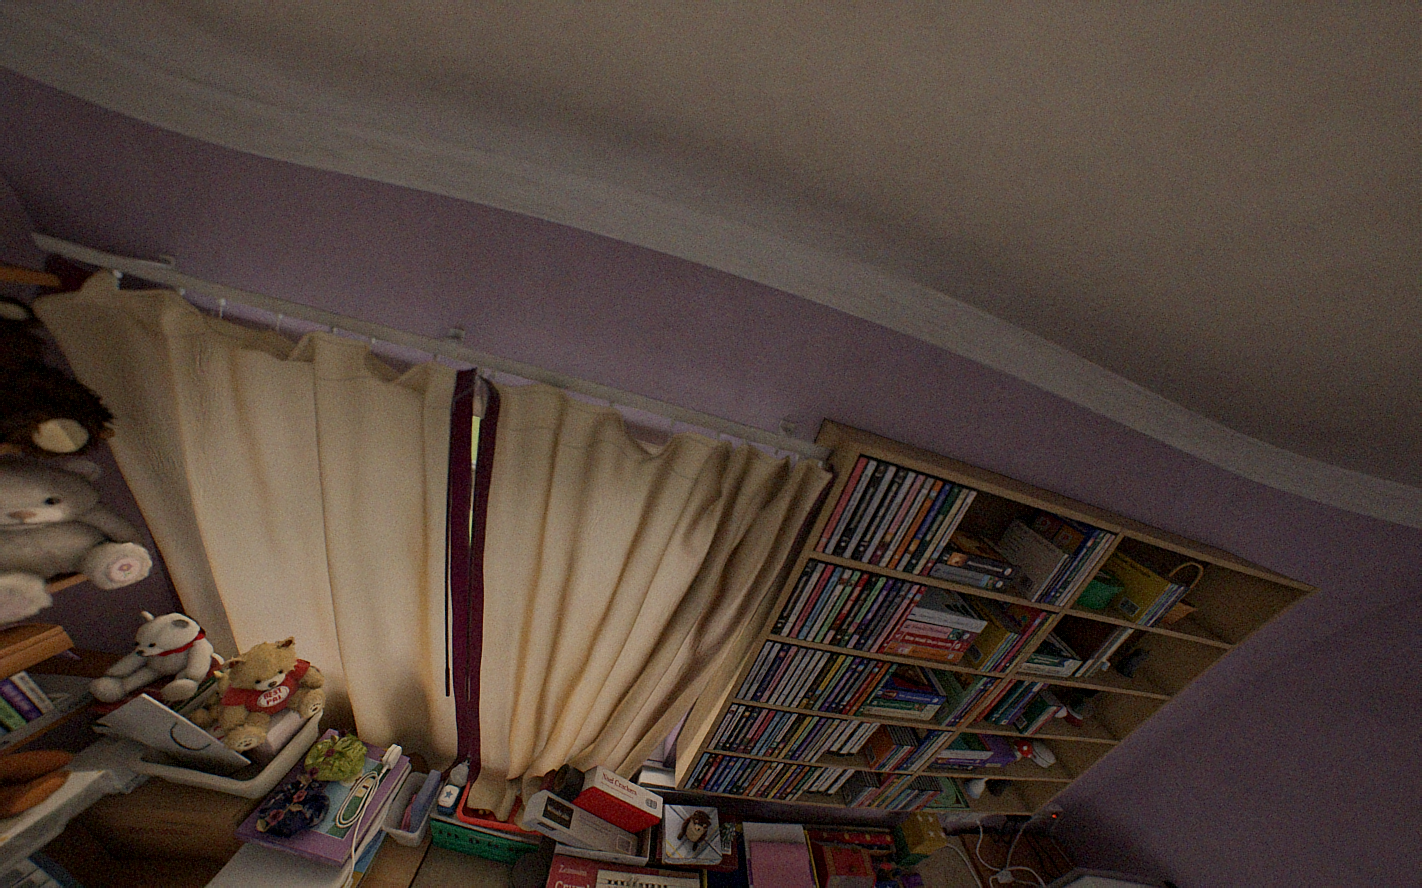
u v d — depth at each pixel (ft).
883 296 2.026
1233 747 3.374
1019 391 2.250
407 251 1.986
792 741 2.801
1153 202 0.633
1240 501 2.544
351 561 2.242
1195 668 2.666
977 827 4.421
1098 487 2.499
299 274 2.015
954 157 0.770
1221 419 2.050
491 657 2.677
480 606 2.497
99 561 1.847
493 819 2.929
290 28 0.924
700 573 2.247
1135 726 2.912
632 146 1.303
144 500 2.158
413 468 2.191
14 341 1.595
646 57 0.756
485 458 2.078
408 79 1.098
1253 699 3.338
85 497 1.886
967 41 0.474
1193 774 3.548
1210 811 3.408
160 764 2.207
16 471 1.731
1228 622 2.567
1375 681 2.925
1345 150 0.463
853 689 2.573
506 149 1.680
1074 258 0.984
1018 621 2.476
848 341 2.162
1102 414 2.279
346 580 2.261
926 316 2.063
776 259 1.970
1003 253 1.162
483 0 0.665
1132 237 0.765
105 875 2.366
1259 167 0.501
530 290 2.073
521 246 1.988
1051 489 2.506
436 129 1.575
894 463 2.010
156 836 2.295
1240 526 2.634
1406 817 2.801
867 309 2.073
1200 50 0.393
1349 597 2.912
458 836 2.881
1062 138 0.580
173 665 2.275
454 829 2.817
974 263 1.354
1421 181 0.490
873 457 2.011
